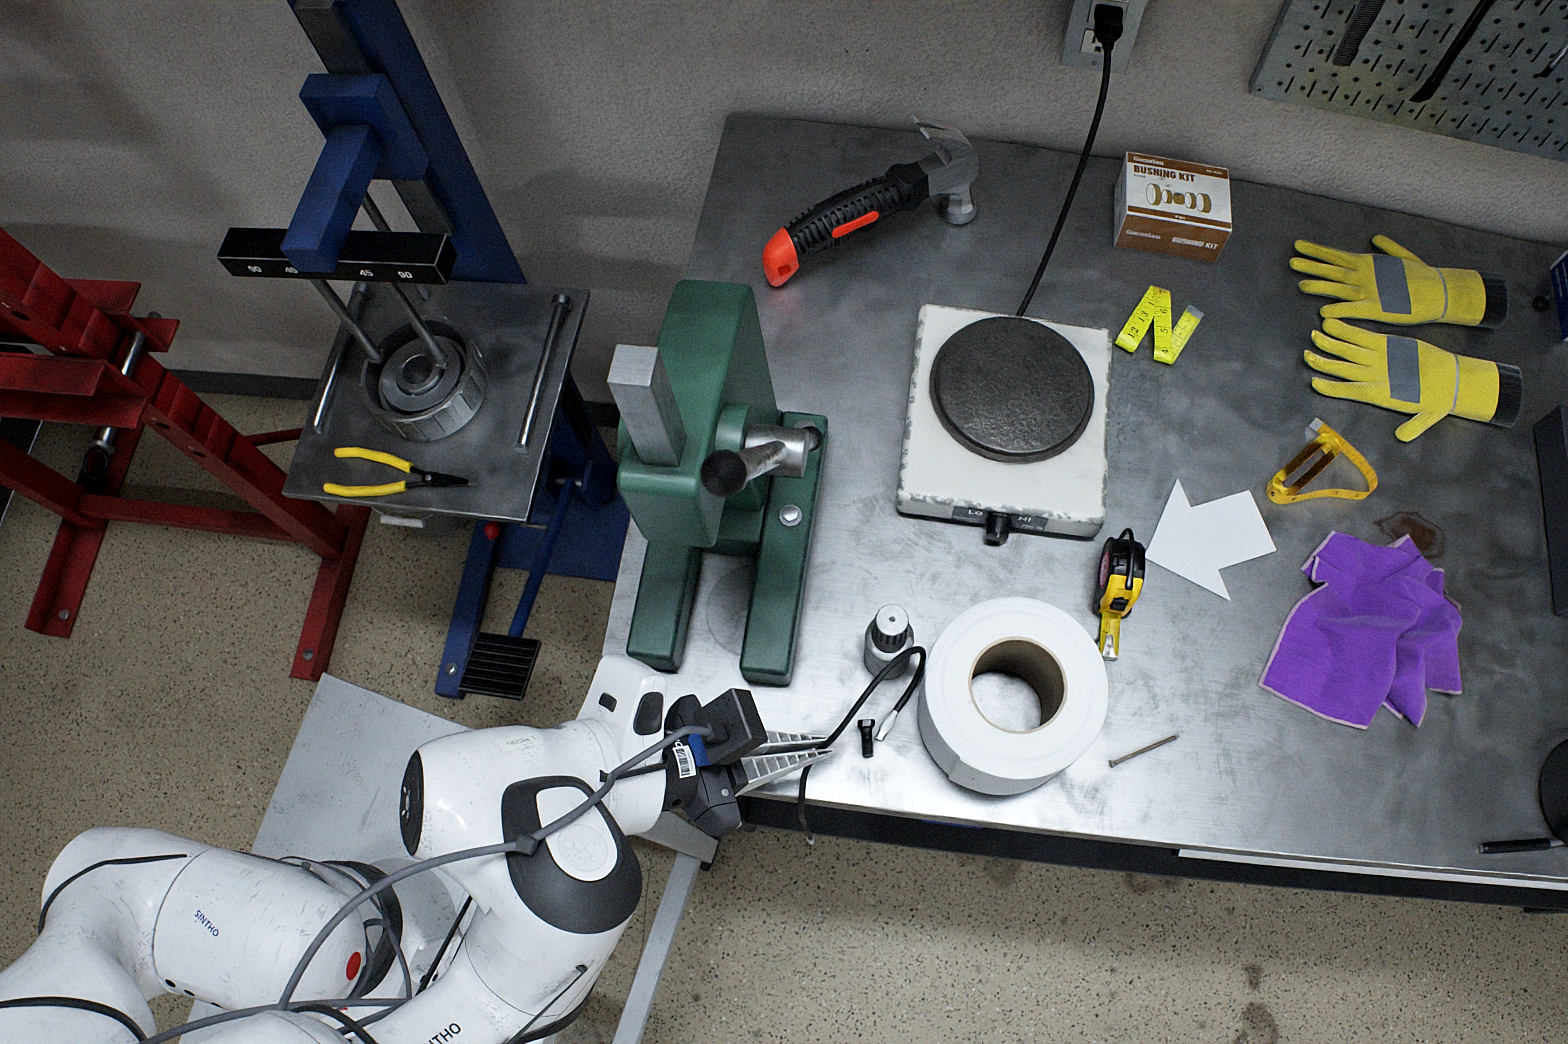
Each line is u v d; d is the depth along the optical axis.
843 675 0.928
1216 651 0.933
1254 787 0.895
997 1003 1.681
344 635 1.877
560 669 1.857
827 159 1.106
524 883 0.573
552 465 1.772
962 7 0.946
